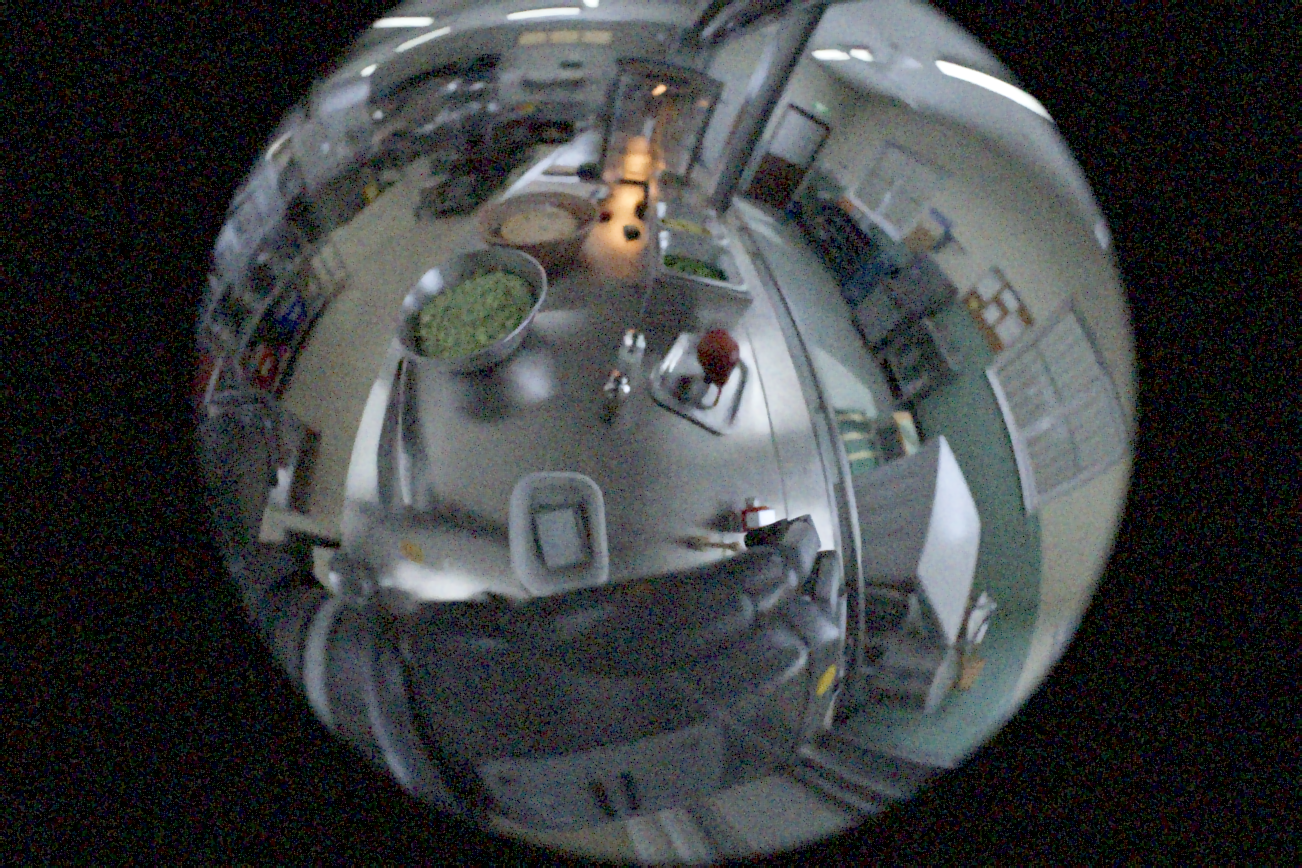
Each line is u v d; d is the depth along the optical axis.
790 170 3.426
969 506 0.590
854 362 2.228
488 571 0.234
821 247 3.184
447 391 0.319
